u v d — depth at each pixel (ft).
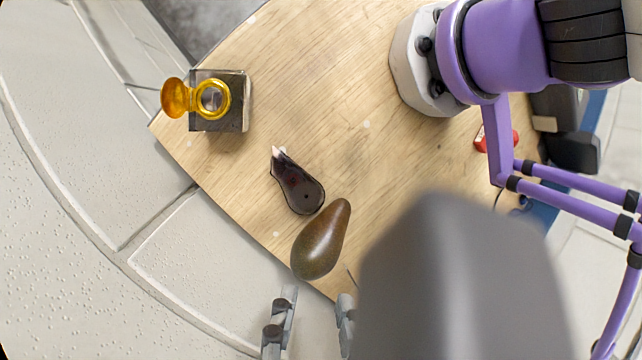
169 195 0.654
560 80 0.342
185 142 0.711
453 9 0.508
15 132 0.183
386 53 0.819
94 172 0.390
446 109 0.785
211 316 0.476
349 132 0.869
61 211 0.252
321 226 0.786
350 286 1.094
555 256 1.046
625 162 0.824
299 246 0.757
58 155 0.292
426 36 0.657
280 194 0.862
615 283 0.579
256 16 0.661
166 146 0.693
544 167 0.647
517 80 0.442
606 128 1.093
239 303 0.608
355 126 0.869
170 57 1.708
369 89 0.843
